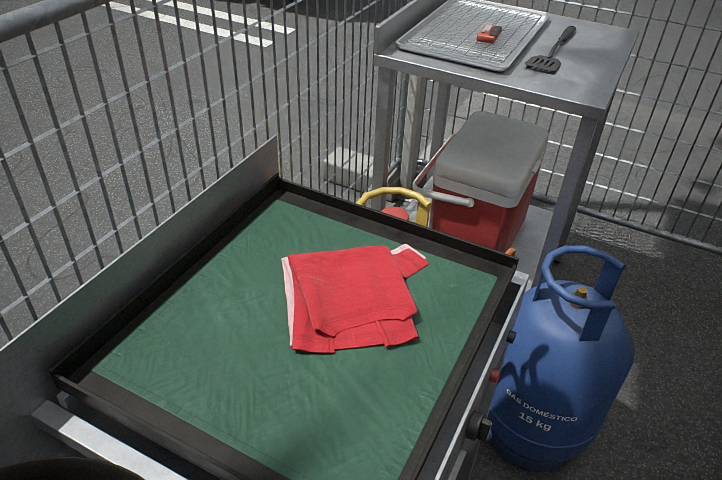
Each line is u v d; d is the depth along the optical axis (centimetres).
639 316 203.4
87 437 81.3
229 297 98.2
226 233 110.2
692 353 191.6
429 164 190.1
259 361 88.4
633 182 266.7
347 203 115.8
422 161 246.1
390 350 90.8
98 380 84.9
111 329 90.1
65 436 81.6
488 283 102.8
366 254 103.5
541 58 152.0
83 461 65.1
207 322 93.9
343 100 183.5
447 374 87.7
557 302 136.4
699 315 204.7
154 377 85.5
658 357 189.9
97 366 86.7
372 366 88.4
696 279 218.8
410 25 164.6
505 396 144.7
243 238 109.8
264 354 89.4
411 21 164.4
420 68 148.1
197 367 87.1
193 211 102.8
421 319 95.9
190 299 97.6
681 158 283.9
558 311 134.4
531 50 157.1
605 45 161.5
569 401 133.5
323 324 91.3
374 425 80.7
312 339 90.6
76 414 92.5
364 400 83.8
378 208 181.7
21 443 84.1
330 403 83.2
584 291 132.5
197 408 81.9
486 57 147.4
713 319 203.5
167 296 98.0
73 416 83.7
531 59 150.7
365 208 114.4
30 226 95.9
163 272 97.4
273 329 93.2
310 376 86.6
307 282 96.2
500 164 170.8
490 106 318.3
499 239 177.4
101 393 83.3
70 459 65.0
